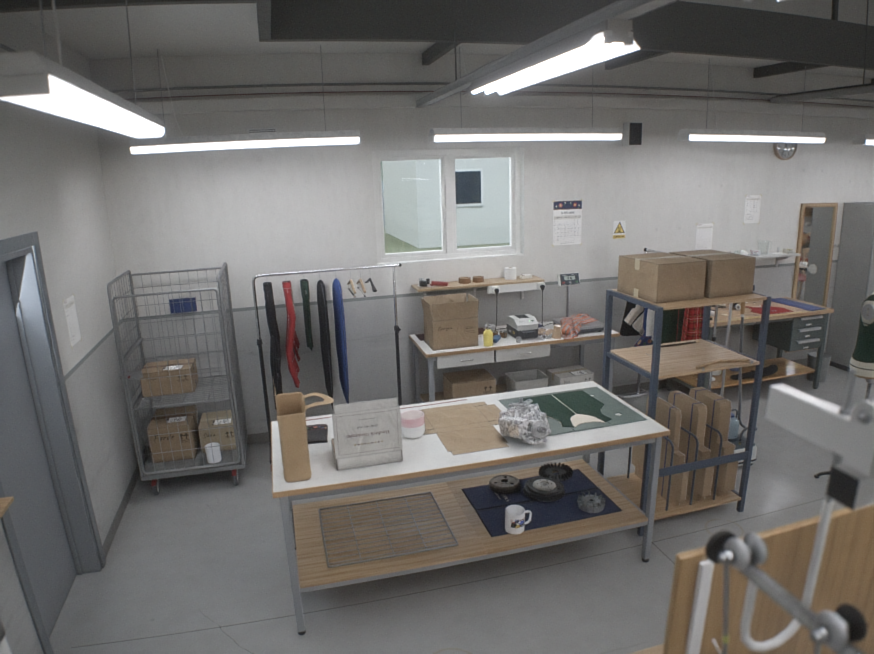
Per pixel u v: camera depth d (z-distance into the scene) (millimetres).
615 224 5822
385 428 3042
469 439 3340
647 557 3586
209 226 4896
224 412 5123
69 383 3504
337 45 4527
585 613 3193
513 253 5713
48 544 3216
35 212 3188
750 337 6602
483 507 3714
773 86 5909
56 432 3354
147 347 5001
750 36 4616
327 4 3802
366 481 2943
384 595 3408
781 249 6423
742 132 4967
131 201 4693
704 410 3936
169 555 3801
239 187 4882
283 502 2892
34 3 2630
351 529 3529
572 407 3705
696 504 3978
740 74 5780
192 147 3935
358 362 5509
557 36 2523
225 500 4480
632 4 1978
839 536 1247
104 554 3708
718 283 3650
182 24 3598
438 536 3434
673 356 3942
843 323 6667
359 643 3040
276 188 4959
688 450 4060
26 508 3003
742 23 4570
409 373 5661
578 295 5911
